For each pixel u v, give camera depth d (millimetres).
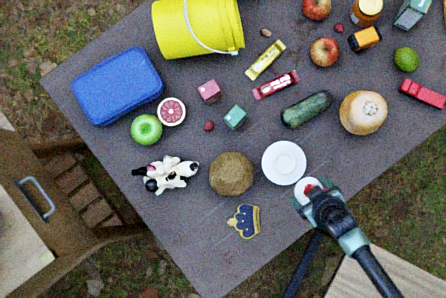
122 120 1614
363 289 1552
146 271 2416
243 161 1517
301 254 2421
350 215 1122
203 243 1582
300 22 1637
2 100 2486
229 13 1464
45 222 1433
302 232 1583
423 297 1549
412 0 1468
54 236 1429
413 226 2431
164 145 1607
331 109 1614
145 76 1549
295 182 1596
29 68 2499
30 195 1470
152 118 1546
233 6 1460
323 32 1634
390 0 1642
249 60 1628
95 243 1691
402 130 1608
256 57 1628
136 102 1549
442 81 1620
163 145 1607
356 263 1558
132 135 1548
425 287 1552
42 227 1398
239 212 1580
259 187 1595
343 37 1633
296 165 1506
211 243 1581
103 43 1634
